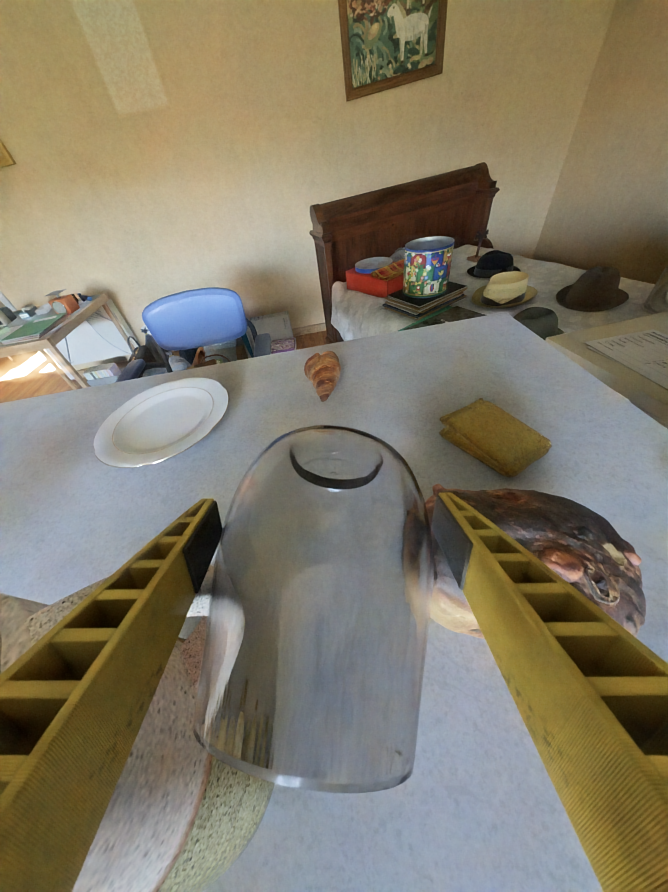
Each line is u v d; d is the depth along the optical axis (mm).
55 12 1460
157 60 1590
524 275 1317
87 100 1662
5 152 1750
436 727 232
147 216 2042
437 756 222
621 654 54
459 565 86
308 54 1626
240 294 2454
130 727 59
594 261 1972
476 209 1932
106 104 1679
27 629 99
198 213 2058
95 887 97
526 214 2257
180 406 598
